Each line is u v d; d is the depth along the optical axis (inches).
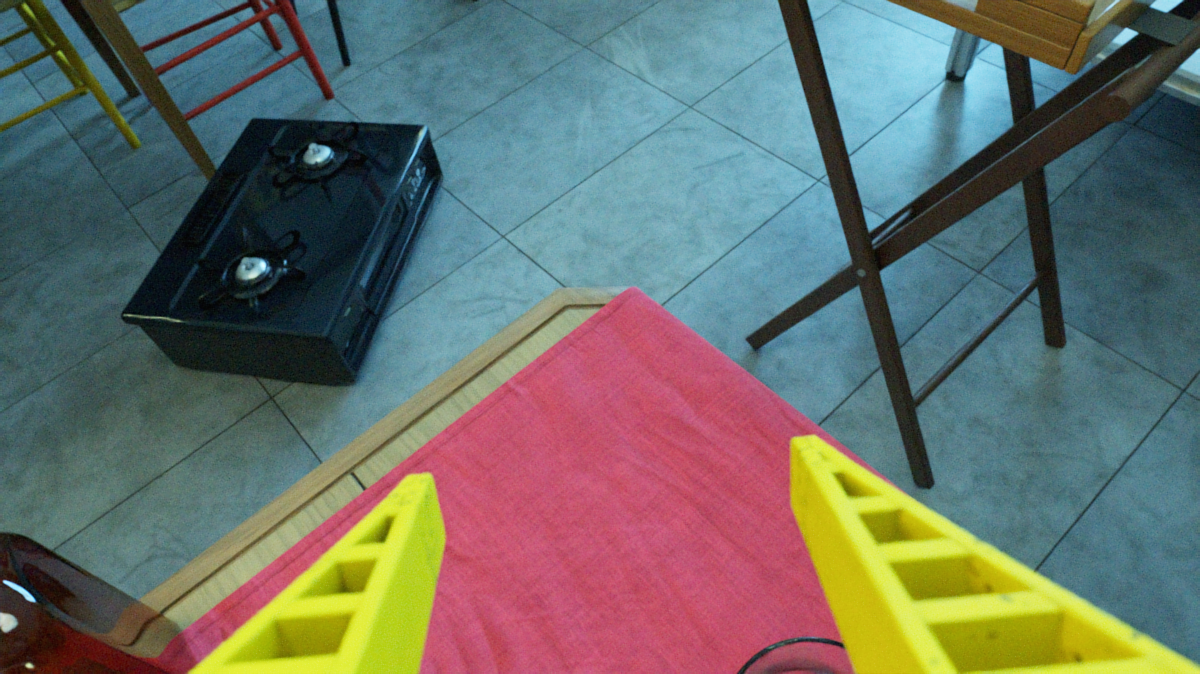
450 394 24.44
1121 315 58.27
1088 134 29.87
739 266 65.10
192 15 98.89
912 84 75.94
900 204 67.12
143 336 67.93
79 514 58.24
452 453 23.09
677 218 69.02
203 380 64.36
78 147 85.19
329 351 57.38
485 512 21.88
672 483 21.76
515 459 22.74
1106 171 66.70
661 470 22.03
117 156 83.46
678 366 23.98
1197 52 60.37
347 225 62.12
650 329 24.88
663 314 25.23
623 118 77.76
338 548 4.38
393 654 3.96
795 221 67.33
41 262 75.01
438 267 68.81
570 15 89.39
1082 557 48.47
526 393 24.03
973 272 62.08
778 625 19.25
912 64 77.69
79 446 61.86
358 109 83.44
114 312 70.02
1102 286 59.95
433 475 22.74
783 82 78.26
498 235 70.27
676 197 70.54
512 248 69.11
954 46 73.10
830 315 61.20
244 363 61.62
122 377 65.50
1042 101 72.59
